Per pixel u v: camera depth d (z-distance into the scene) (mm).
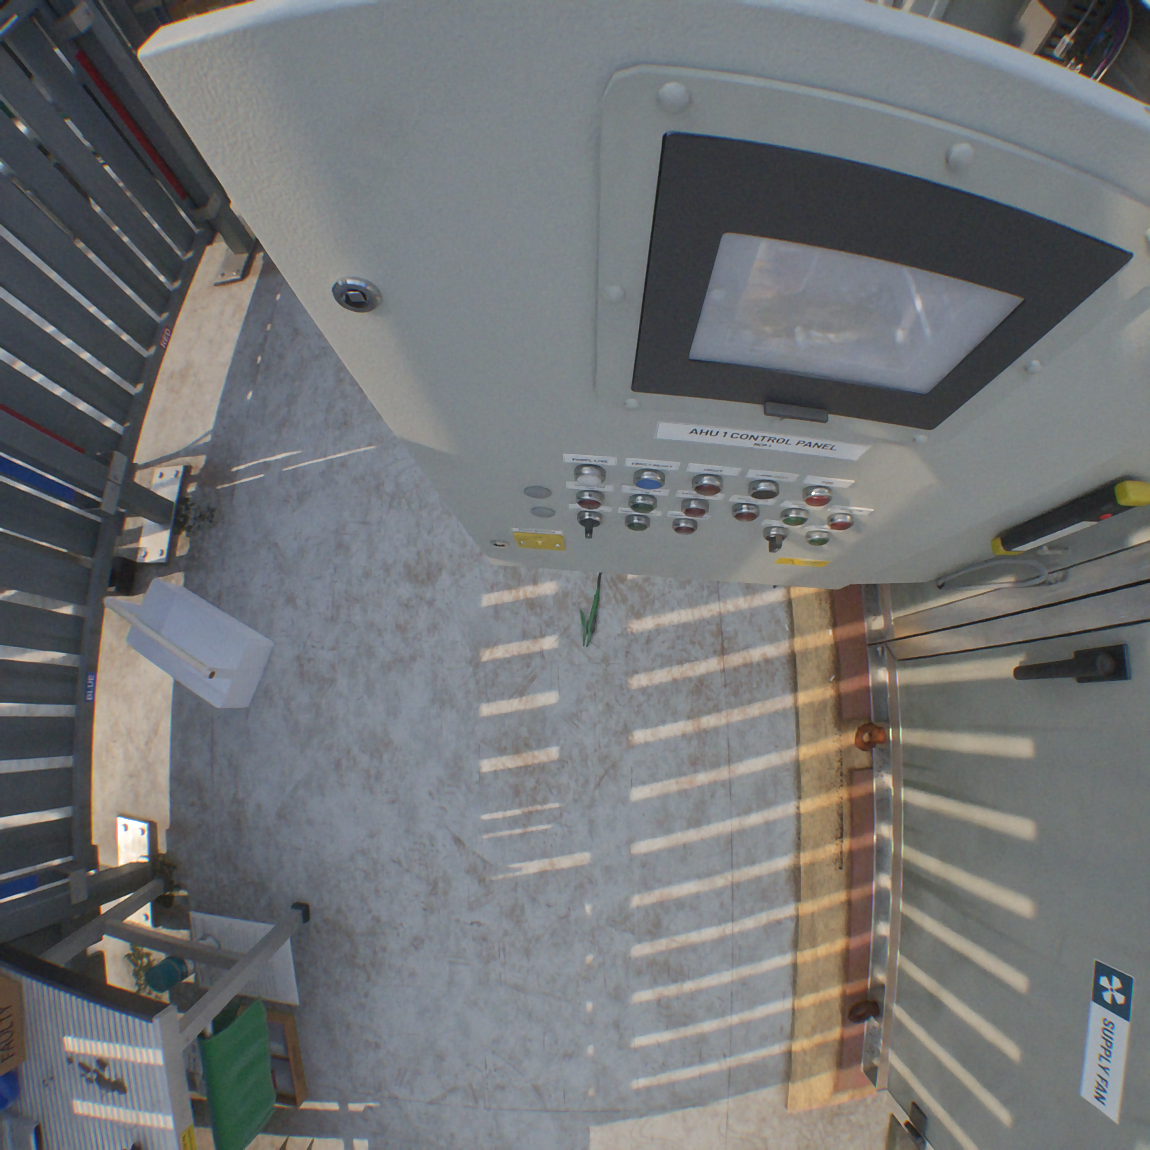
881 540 593
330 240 214
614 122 150
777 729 1094
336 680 1113
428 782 1065
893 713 981
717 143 153
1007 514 499
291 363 1310
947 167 143
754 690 1114
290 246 215
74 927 762
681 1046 922
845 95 130
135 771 1046
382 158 171
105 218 1527
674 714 1103
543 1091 892
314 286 245
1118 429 284
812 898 992
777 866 1023
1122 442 298
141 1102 461
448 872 1019
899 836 910
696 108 141
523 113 154
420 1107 872
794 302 232
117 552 1181
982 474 391
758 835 1040
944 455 371
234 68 124
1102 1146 316
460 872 1020
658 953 979
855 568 728
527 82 141
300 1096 839
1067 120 115
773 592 1164
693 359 290
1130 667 440
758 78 131
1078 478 391
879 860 993
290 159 166
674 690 1115
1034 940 516
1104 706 473
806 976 947
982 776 690
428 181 184
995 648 686
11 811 700
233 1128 571
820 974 947
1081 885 462
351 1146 834
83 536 959
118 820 999
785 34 116
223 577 1167
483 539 731
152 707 1087
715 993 954
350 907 993
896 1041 772
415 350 307
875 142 141
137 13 710
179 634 1124
